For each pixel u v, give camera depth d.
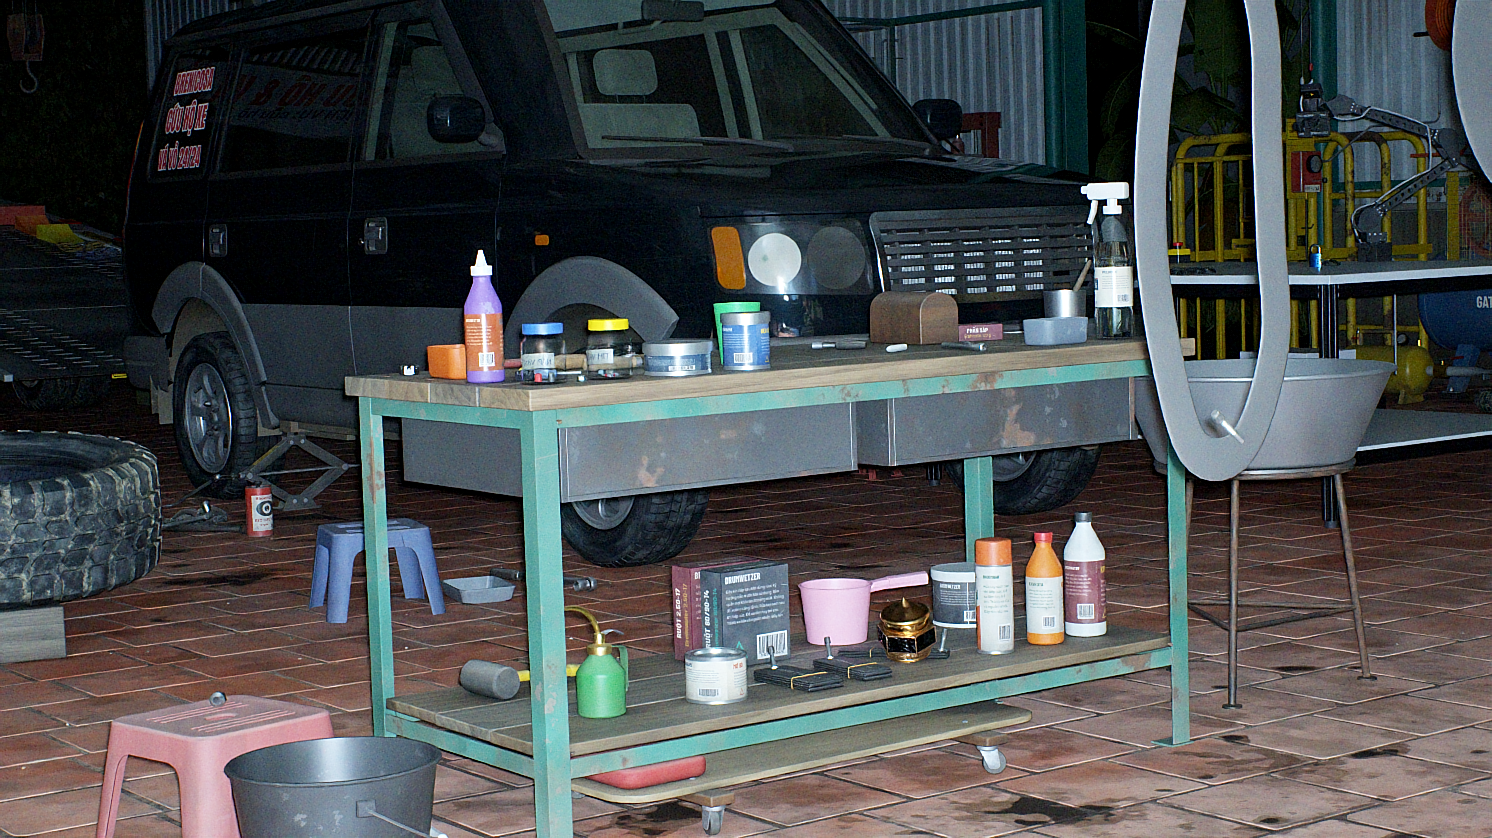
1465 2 2.707
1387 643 5.351
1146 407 4.799
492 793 4.211
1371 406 4.760
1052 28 14.723
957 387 4.055
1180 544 4.385
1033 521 7.648
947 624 4.575
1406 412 8.449
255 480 8.552
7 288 11.917
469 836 3.919
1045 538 4.346
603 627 5.904
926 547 7.135
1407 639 5.391
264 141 21.452
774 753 4.071
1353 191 12.110
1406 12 12.818
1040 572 4.336
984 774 4.235
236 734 3.525
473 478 3.878
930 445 4.090
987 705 4.409
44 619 5.688
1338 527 7.275
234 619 6.213
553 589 3.604
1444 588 6.078
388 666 4.073
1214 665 5.167
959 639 4.437
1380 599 5.950
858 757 4.070
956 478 7.920
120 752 3.609
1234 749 4.365
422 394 3.799
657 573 6.785
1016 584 6.372
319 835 3.159
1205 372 5.142
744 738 3.827
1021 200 6.816
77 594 5.759
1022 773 4.233
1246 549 6.876
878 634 4.259
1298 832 3.775
